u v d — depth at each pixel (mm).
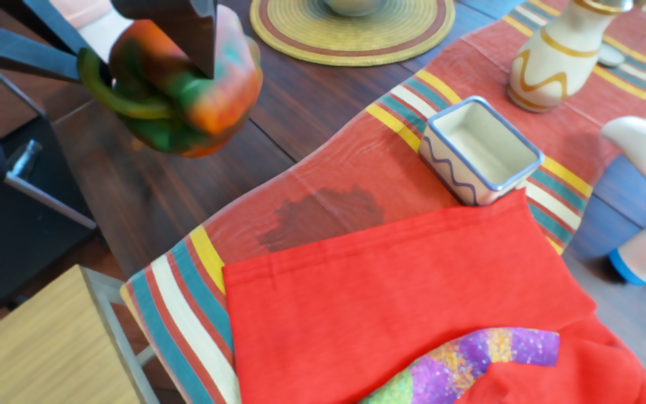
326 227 245
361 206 253
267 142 291
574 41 228
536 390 178
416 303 205
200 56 105
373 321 199
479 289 208
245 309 215
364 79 327
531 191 252
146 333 212
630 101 298
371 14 382
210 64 113
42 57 102
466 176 223
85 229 925
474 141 271
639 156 214
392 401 168
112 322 405
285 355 191
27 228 937
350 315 205
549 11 383
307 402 178
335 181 265
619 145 235
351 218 248
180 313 216
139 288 222
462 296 208
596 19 210
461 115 260
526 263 213
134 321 927
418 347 193
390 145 281
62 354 361
